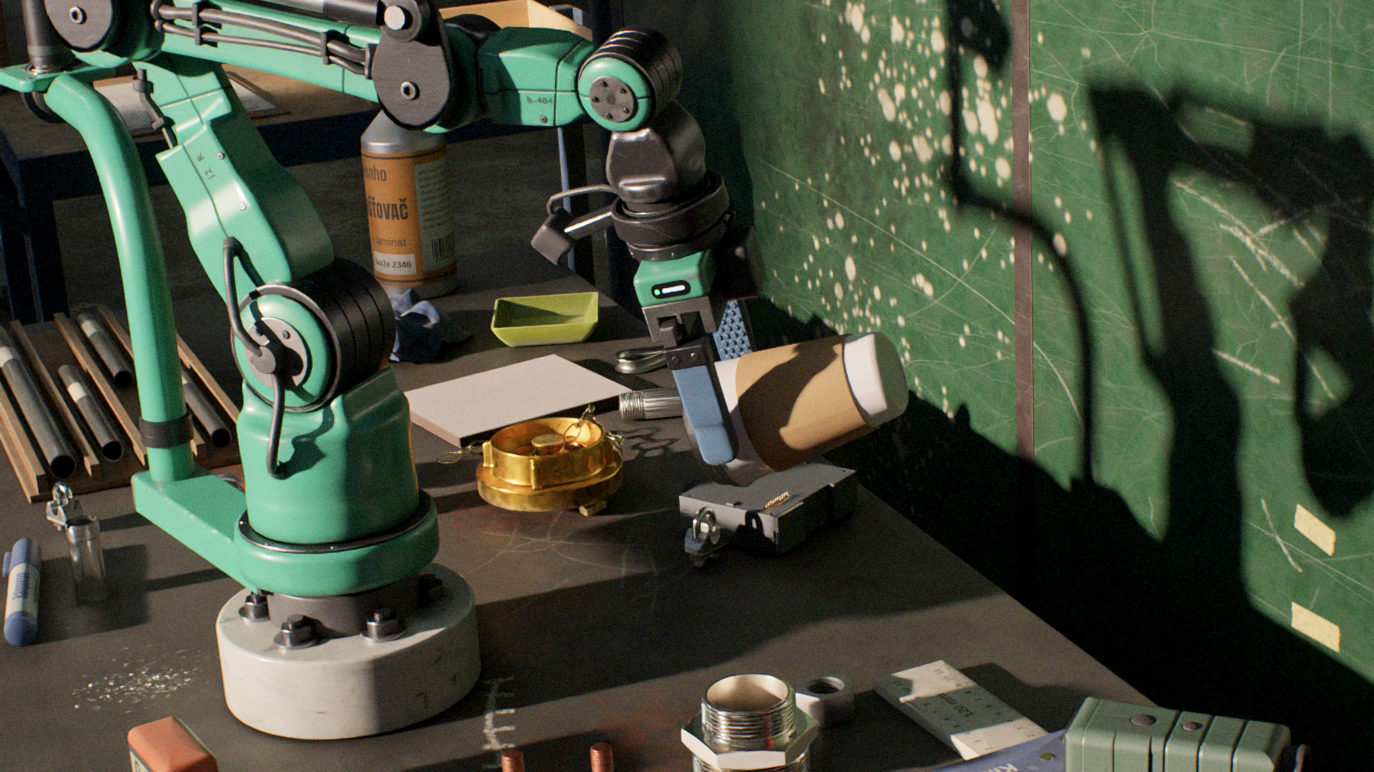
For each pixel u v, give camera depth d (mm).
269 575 1239
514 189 5738
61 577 1485
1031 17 1567
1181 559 1504
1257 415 1392
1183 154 1419
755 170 2083
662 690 1277
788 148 2003
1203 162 1400
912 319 1826
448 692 1266
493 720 1256
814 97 1929
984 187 1673
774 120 2021
